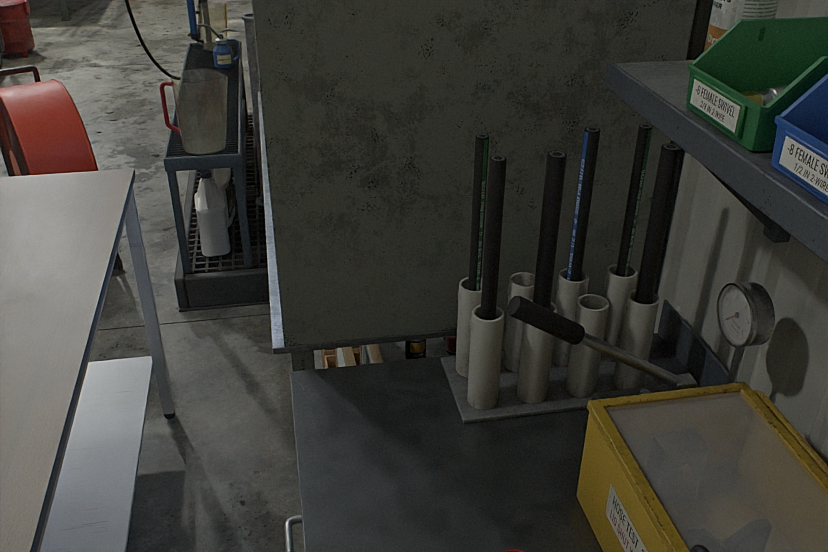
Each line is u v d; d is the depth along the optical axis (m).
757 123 0.738
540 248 1.109
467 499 1.072
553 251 1.107
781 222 0.686
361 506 1.060
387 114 1.189
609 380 1.282
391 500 1.069
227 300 3.098
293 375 1.299
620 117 1.263
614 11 1.173
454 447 1.158
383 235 1.292
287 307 1.327
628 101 0.957
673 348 1.357
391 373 1.306
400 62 1.153
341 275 1.315
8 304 1.580
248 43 3.209
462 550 0.999
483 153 1.102
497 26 1.152
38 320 1.533
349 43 1.125
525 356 1.195
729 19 0.855
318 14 1.097
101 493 1.974
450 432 1.185
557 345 1.296
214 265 3.127
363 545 1.004
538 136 1.253
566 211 1.333
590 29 1.180
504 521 1.040
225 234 3.127
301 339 1.364
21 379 1.377
